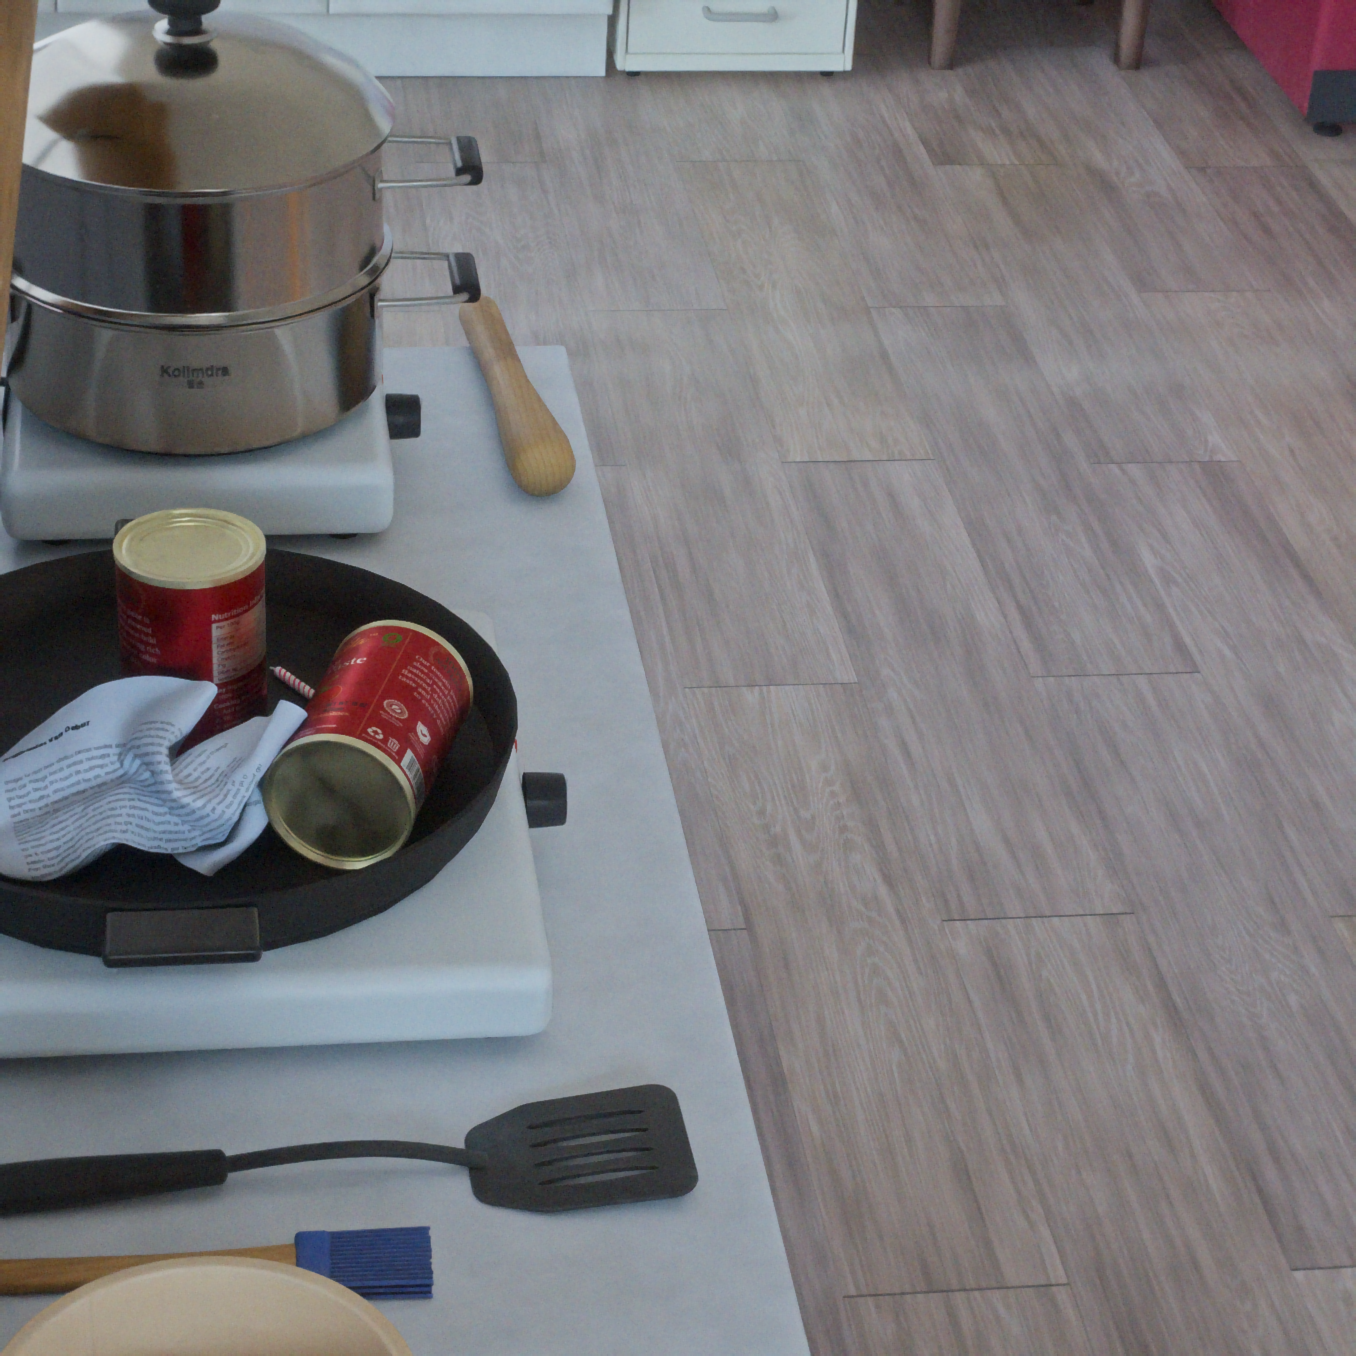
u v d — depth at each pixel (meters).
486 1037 1.465
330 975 1.438
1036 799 3.136
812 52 4.765
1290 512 3.682
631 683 1.764
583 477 1.969
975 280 4.198
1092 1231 2.590
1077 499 3.683
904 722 3.245
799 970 2.874
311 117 1.770
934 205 4.408
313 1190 1.388
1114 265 4.263
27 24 1.283
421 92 4.671
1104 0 5.177
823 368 3.945
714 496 3.642
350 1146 1.386
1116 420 3.864
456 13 4.611
